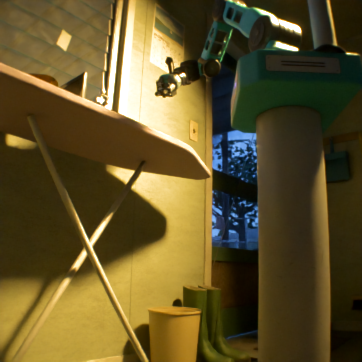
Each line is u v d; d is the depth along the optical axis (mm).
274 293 793
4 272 1140
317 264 787
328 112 896
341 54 766
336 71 755
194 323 1428
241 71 802
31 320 1186
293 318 758
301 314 757
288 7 2535
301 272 778
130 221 1609
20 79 819
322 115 915
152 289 1655
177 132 1946
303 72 759
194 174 1608
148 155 1359
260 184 891
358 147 2646
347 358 1624
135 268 1593
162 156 1367
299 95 816
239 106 885
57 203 1337
